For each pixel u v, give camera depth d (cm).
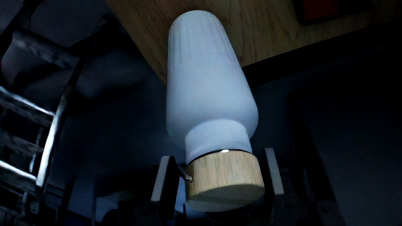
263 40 27.3
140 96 130.0
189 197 11.1
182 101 13.7
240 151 11.8
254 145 52.7
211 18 21.8
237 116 13.6
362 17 24.0
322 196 32.1
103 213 313.6
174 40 20.0
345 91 34.2
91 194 245.1
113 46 101.2
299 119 36.1
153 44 26.1
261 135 49.8
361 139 27.8
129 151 174.1
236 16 24.3
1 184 107.6
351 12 22.7
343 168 26.8
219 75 14.3
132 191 191.7
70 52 69.7
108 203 217.5
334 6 21.7
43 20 79.4
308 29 26.1
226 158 11.3
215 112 13.2
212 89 13.4
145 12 22.6
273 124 47.0
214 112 13.1
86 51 73.9
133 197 186.5
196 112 13.2
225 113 13.3
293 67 36.9
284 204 9.0
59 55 68.8
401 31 30.2
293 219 8.2
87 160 180.1
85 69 108.4
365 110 30.1
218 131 12.7
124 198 205.7
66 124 140.1
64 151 166.2
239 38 26.8
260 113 43.6
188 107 13.4
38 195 55.5
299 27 25.8
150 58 27.6
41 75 104.2
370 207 21.2
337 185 25.8
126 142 164.1
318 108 34.8
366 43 32.9
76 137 152.9
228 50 17.9
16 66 93.9
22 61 92.9
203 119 13.3
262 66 40.1
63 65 72.7
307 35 26.9
